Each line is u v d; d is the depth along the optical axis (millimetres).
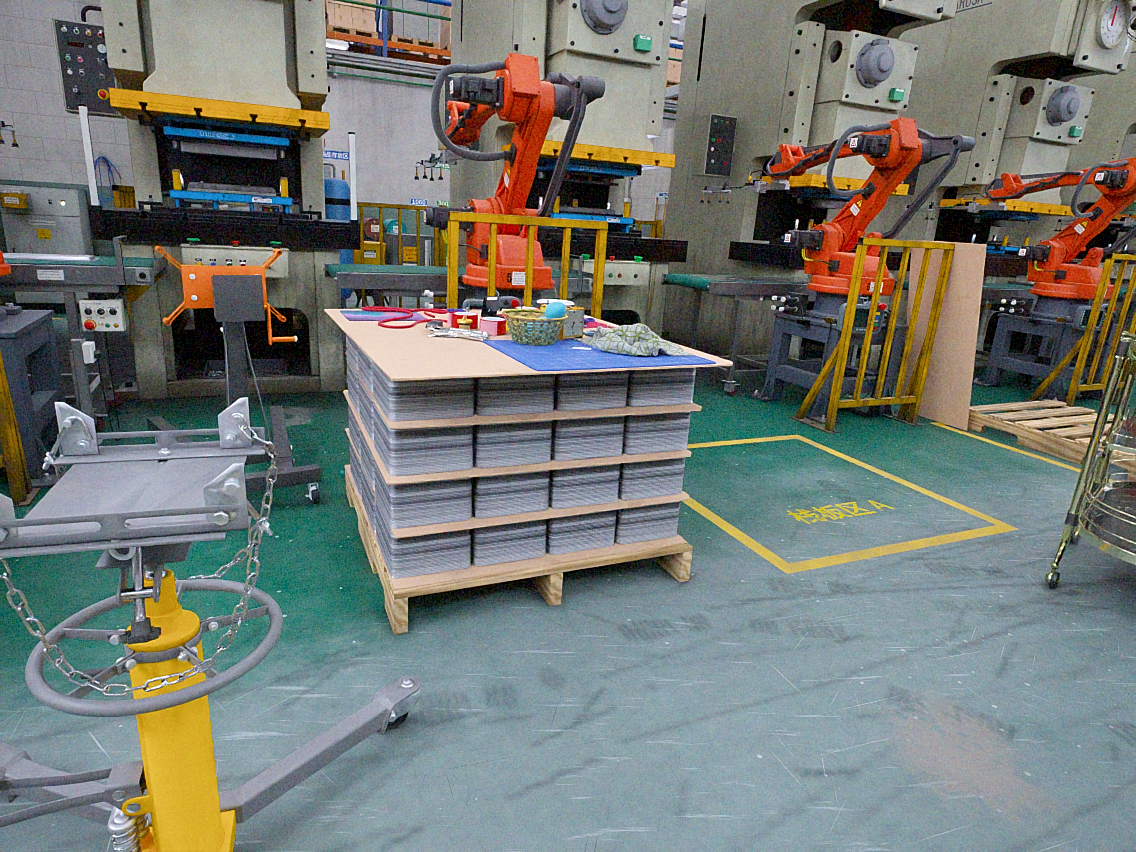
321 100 4407
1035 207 6724
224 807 1250
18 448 2590
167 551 983
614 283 4835
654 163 4963
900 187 5958
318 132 4288
